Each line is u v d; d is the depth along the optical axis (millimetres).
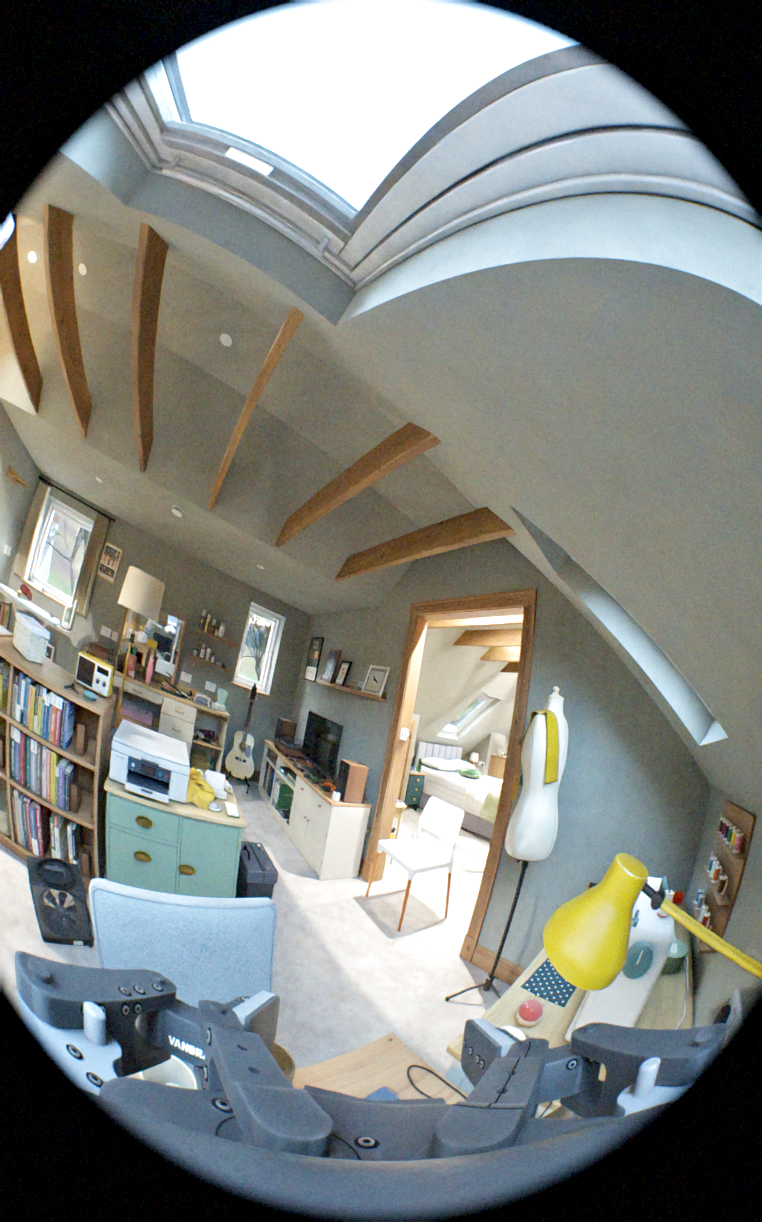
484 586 2310
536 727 1321
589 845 1202
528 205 162
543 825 1184
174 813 1150
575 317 162
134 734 1208
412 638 2758
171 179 274
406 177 233
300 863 2280
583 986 160
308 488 2363
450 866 2007
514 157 124
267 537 2504
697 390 100
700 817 748
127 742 1075
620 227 82
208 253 556
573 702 1548
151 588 1890
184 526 2608
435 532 1991
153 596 1913
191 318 1226
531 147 106
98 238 515
